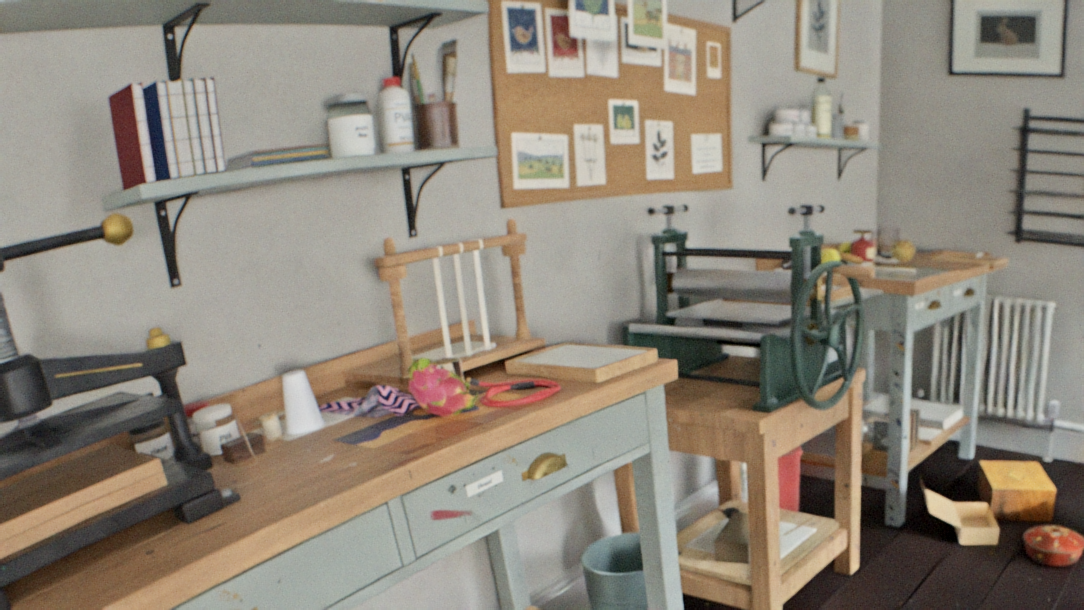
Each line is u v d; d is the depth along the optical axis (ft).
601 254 6.776
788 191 9.267
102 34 2.708
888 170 11.188
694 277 6.845
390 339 5.072
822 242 6.525
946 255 10.882
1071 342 11.319
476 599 6.461
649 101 6.645
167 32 2.996
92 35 2.665
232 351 4.022
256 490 3.106
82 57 2.667
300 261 4.264
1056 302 11.136
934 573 8.747
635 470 5.253
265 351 4.227
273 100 3.722
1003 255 11.127
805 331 6.269
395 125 4.189
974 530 9.305
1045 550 8.782
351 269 4.621
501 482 4.017
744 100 7.962
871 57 10.169
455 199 5.204
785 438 6.773
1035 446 12.232
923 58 10.178
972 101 10.226
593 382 4.498
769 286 6.581
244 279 3.957
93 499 2.425
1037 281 11.106
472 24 4.772
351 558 3.264
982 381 11.848
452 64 4.313
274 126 3.792
